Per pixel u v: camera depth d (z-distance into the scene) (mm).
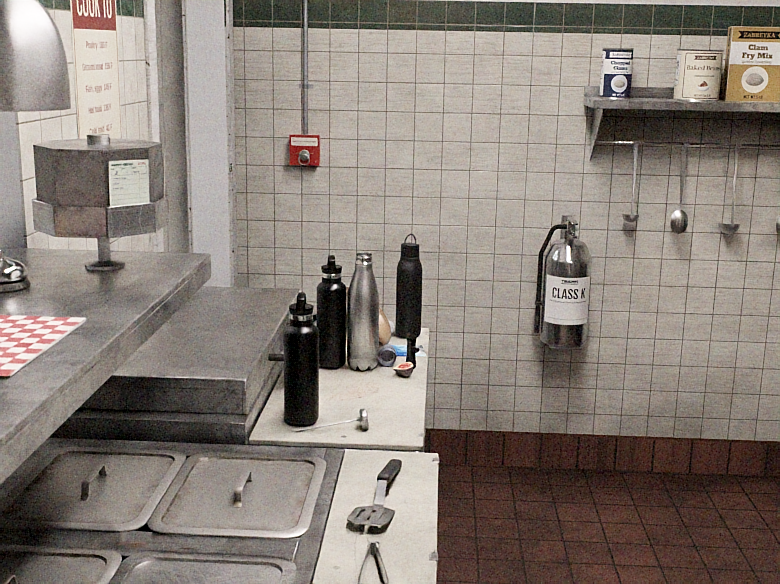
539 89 3705
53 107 1284
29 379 1177
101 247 1759
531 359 3959
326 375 2367
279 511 1671
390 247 3879
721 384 3943
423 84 3723
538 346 3944
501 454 4060
